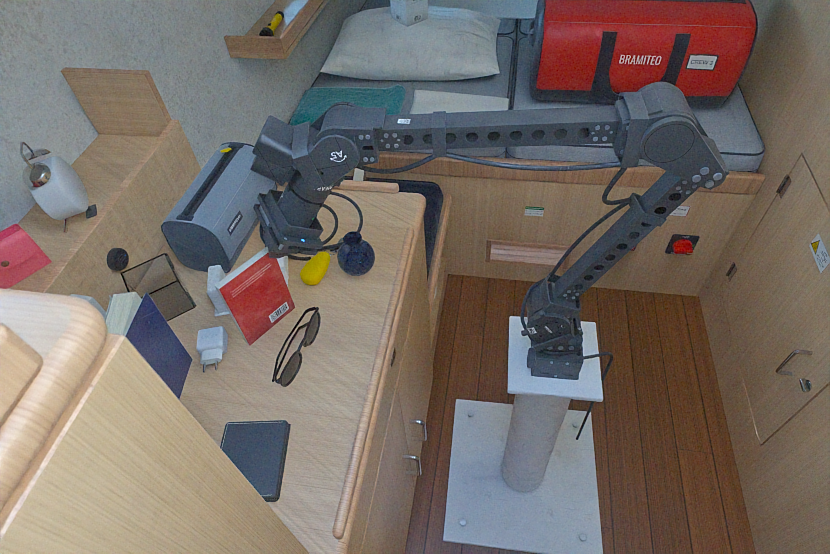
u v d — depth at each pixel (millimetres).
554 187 1655
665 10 1467
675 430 1608
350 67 1758
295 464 739
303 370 836
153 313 745
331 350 858
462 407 1682
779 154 1450
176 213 909
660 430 1611
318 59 2021
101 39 1128
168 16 1306
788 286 1347
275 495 697
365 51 1740
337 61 1757
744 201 1578
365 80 1847
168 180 1044
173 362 800
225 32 1515
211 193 937
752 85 1651
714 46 1445
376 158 675
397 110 1677
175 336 806
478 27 1764
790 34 1450
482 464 1562
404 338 1038
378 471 892
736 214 1619
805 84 1353
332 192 1100
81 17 1088
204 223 895
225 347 858
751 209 1583
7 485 186
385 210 1066
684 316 1873
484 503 1490
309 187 698
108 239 898
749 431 1476
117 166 1028
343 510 675
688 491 1493
